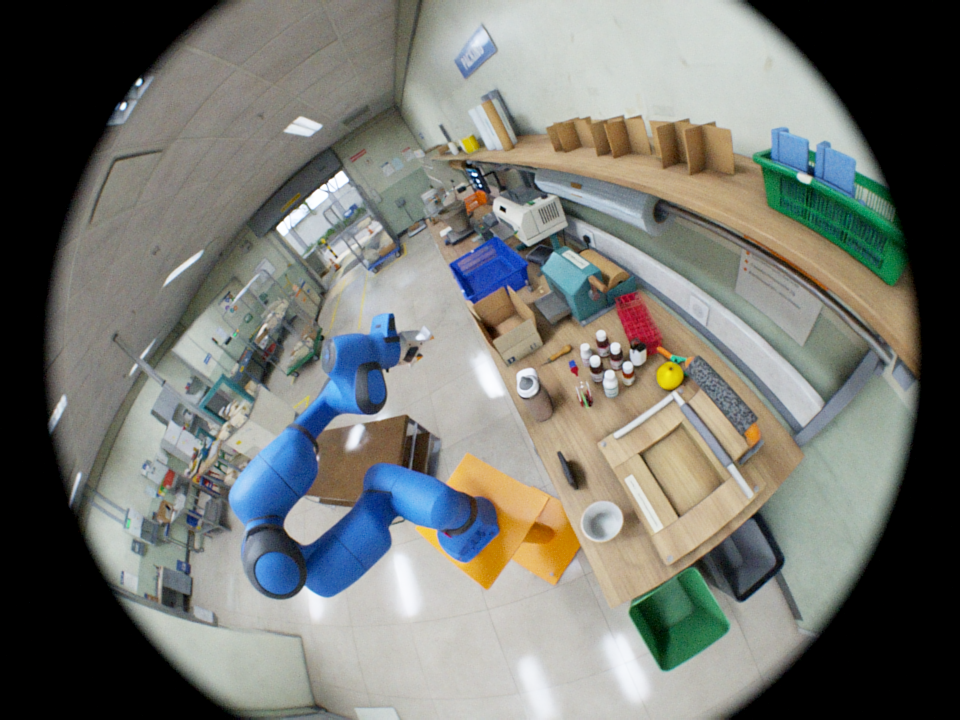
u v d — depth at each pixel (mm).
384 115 4363
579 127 573
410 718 676
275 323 3556
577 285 971
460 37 827
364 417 2697
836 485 273
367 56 1496
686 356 781
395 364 641
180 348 3192
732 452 361
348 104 2617
